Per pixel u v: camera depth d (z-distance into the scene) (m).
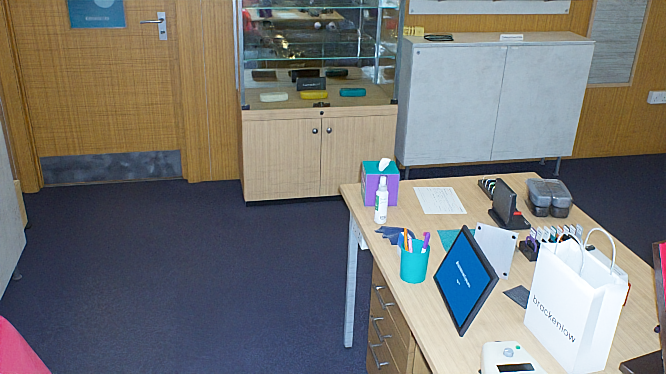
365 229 1.979
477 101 3.807
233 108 3.803
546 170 4.306
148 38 3.589
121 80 3.658
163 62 3.666
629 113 4.456
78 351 2.476
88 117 3.710
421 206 2.139
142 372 2.380
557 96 3.915
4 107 3.508
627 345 1.495
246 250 3.219
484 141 3.942
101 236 3.301
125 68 3.634
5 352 1.053
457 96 3.763
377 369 2.227
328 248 3.264
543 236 1.858
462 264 1.524
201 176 3.952
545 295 1.457
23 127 3.566
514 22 3.958
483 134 3.918
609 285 1.313
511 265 1.810
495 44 3.690
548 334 1.459
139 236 3.314
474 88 3.764
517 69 3.771
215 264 3.089
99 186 3.853
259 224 3.476
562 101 3.939
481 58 3.688
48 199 3.671
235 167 3.976
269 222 3.501
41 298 2.786
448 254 1.609
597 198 3.921
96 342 2.529
